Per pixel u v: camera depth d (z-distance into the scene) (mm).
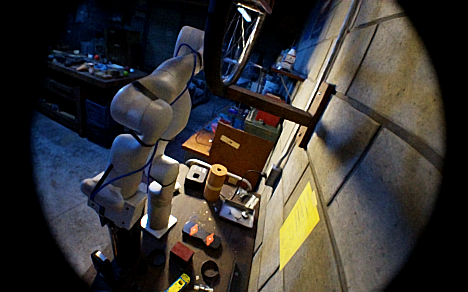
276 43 5213
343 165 357
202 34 494
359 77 408
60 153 1849
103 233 1334
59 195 1436
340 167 366
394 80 275
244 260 737
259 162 1335
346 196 309
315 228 369
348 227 272
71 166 1766
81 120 2097
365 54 418
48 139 1943
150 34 5761
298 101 1047
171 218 795
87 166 1852
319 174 452
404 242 164
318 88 688
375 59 356
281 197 701
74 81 1928
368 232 226
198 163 1140
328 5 1068
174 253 628
